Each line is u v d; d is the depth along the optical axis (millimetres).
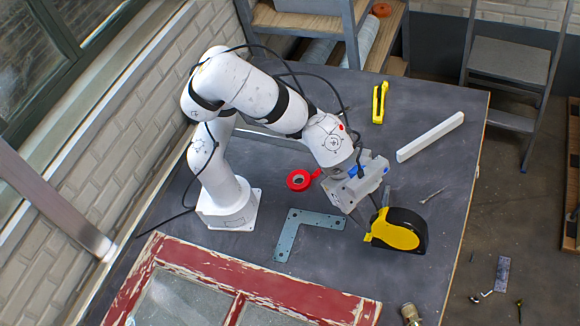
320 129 759
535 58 1808
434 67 2474
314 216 1082
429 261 945
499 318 1602
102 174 1123
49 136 1020
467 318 1636
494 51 1887
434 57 2414
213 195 1024
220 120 969
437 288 903
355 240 1020
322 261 1005
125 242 1131
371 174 746
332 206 1091
